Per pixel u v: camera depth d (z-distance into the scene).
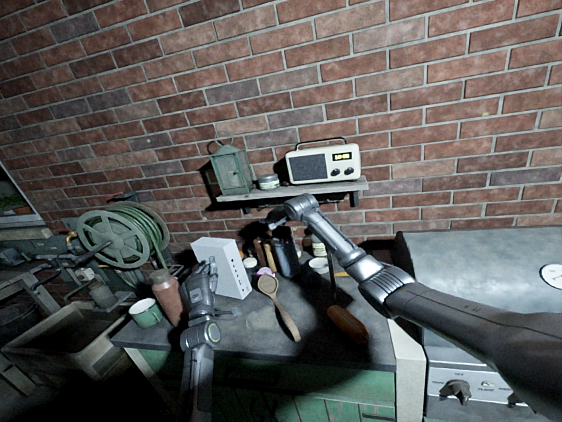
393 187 0.992
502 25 0.713
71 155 1.234
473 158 0.887
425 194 0.982
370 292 0.503
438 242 0.684
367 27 0.776
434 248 0.668
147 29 0.898
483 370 0.562
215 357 0.753
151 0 0.854
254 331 0.755
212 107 0.984
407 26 0.754
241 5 0.813
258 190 0.981
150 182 1.215
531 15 0.694
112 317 1.727
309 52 0.833
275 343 0.700
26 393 1.527
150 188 1.232
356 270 0.555
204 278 0.699
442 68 0.784
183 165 1.135
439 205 0.994
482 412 0.632
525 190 0.903
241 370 0.759
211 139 1.053
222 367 0.772
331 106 0.899
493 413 0.625
